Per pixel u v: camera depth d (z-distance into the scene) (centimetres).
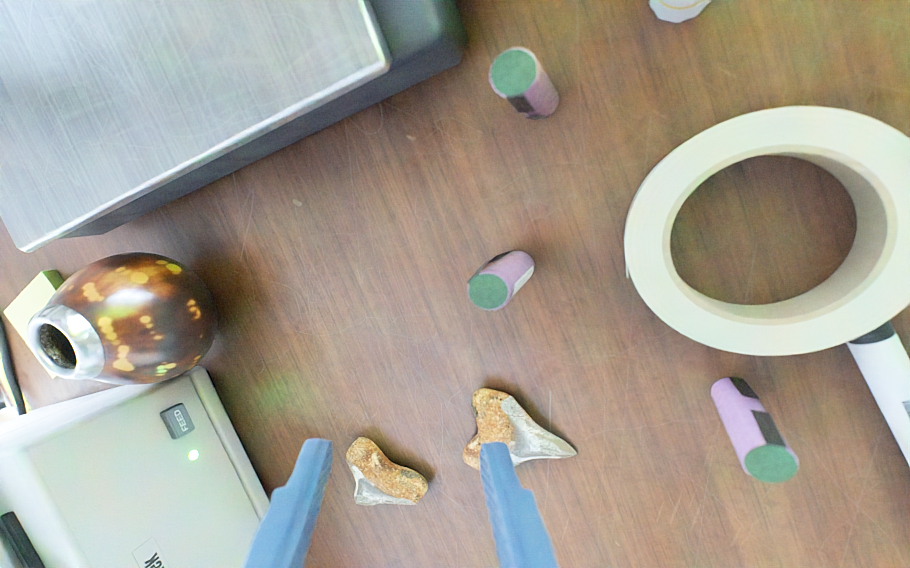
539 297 25.5
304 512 15.8
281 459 35.1
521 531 15.5
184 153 23.1
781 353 20.1
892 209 17.6
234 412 35.4
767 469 17.6
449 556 32.2
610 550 28.0
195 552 29.6
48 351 26.9
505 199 24.7
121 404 28.5
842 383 21.8
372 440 31.8
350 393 31.4
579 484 27.6
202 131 22.4
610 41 21.4
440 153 25.2
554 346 25.9
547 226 24.4
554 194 23.9
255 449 35.7
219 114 21.8
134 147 24.0
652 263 20.9
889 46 18.4
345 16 18.8
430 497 31.4
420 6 18.9
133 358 26.9
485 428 27.0
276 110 20.8
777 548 24.8
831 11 18.7
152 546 27.5
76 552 24.4
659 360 24.3
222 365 34.6
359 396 31.2
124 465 27.5
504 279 19.2
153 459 29.0
